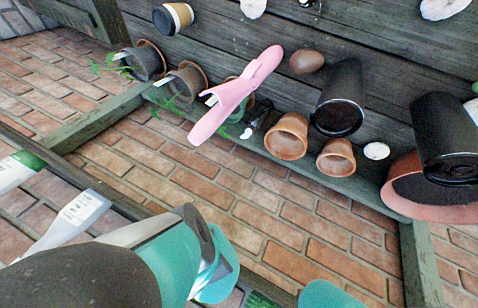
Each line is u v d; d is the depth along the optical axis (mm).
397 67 365
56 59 855
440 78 347
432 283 451
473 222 435
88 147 601
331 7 344
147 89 726
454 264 565
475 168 256
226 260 74
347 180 606
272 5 384
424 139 306
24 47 871
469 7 274
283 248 507
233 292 432
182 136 696
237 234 511
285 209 578
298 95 507
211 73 590
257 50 467
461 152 248
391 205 521
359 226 587
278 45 432
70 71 823
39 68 802
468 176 269
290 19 401
